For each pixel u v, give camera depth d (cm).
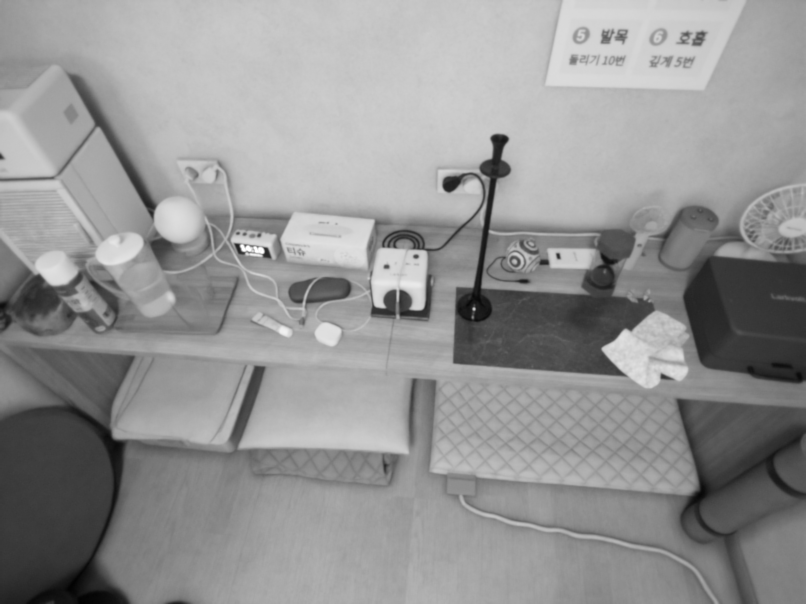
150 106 117.3
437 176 124.6
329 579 141.5
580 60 97.3
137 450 169.4
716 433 146.9
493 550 145.1
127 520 154.0
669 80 98.4
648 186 119.9
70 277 101.8
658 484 152.0
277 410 157.6
